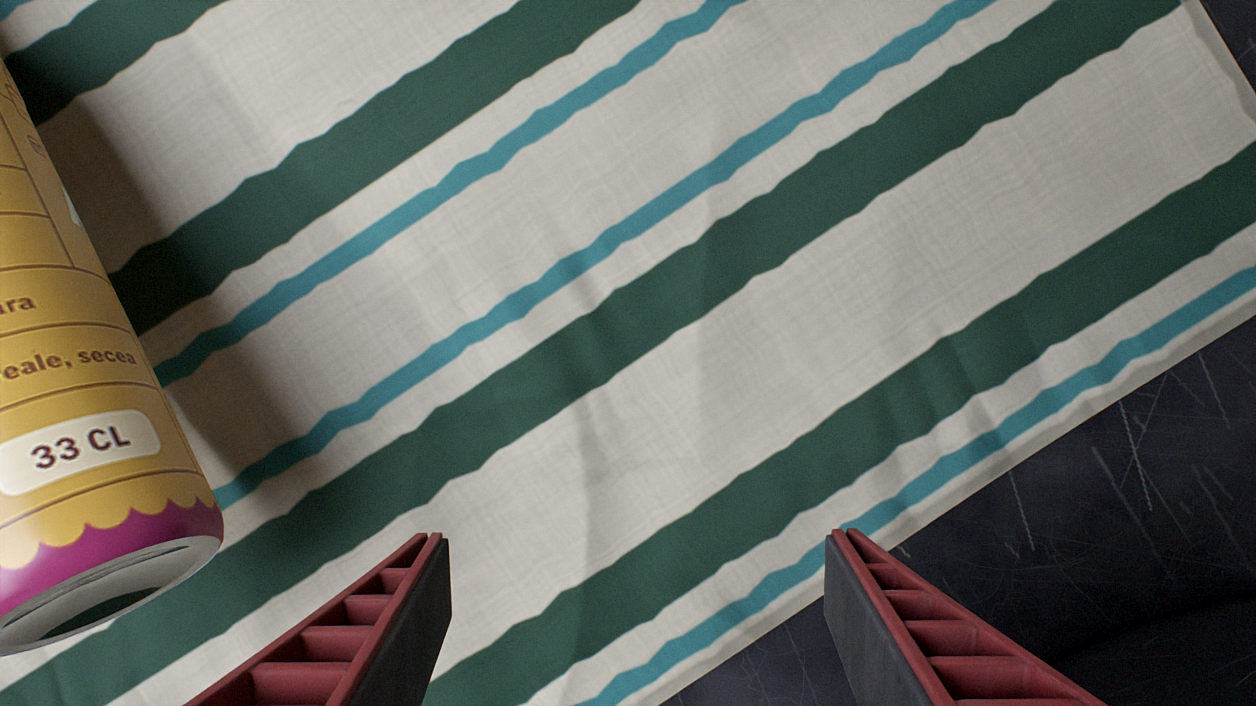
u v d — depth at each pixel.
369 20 0.276
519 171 0.277
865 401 0.279
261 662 0.119
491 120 0.276
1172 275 0.277
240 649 0.282
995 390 0.279
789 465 0.279
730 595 0.281
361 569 0.281
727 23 0.275
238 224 0.278
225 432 0.279
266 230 0.278
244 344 0.279
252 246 0.278
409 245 0.278
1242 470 0.280
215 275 0.278
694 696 0.283
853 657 0.143
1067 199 0.277
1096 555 0.281
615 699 0.282
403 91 0.276
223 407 0.279
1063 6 0.275
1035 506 0.281
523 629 0.281
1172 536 0.281
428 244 0.278
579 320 0.278
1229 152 0.276
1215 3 0.276
